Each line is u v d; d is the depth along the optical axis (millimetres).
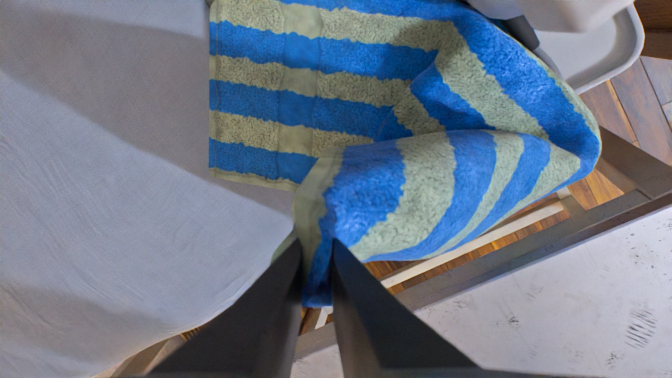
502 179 190
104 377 1105
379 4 250
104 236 378
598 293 322
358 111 287
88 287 401
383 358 73
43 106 344
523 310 337
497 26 257
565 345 341
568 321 334
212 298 376
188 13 299
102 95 332
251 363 71
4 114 353
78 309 412
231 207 345
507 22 241
